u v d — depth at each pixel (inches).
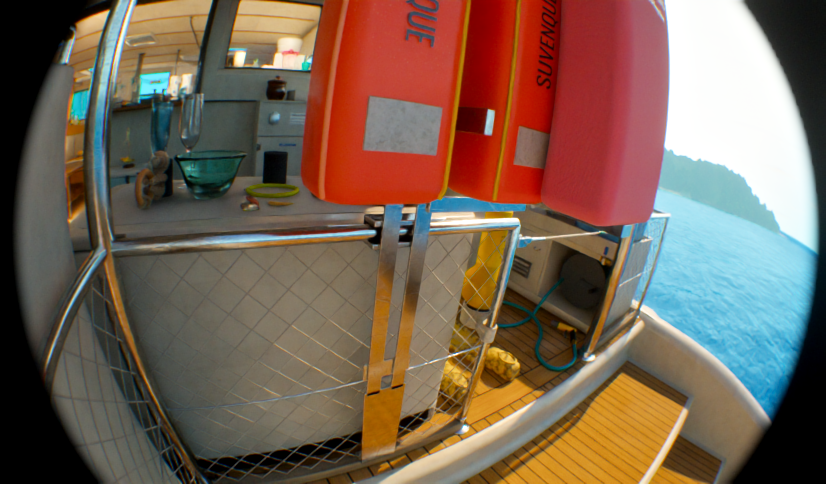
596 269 55.15
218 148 88.29
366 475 25.48
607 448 37.76
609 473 32.57
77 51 65.74
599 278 54.59
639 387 51.96
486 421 34.42
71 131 90.98
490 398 38.44
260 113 80.61
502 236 28.82
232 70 82.98
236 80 83.76
